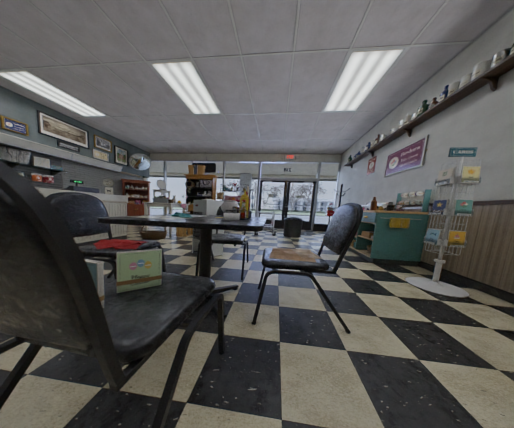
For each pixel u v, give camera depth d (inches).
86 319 9.12
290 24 64.39
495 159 57.44
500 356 30.81
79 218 44.17
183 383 23.79
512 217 51.98
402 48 71.63
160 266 23.11
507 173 54.10
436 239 57.15
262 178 217.71
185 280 25.19
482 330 37.77
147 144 199.59
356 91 98.35
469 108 66.96
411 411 21.56
